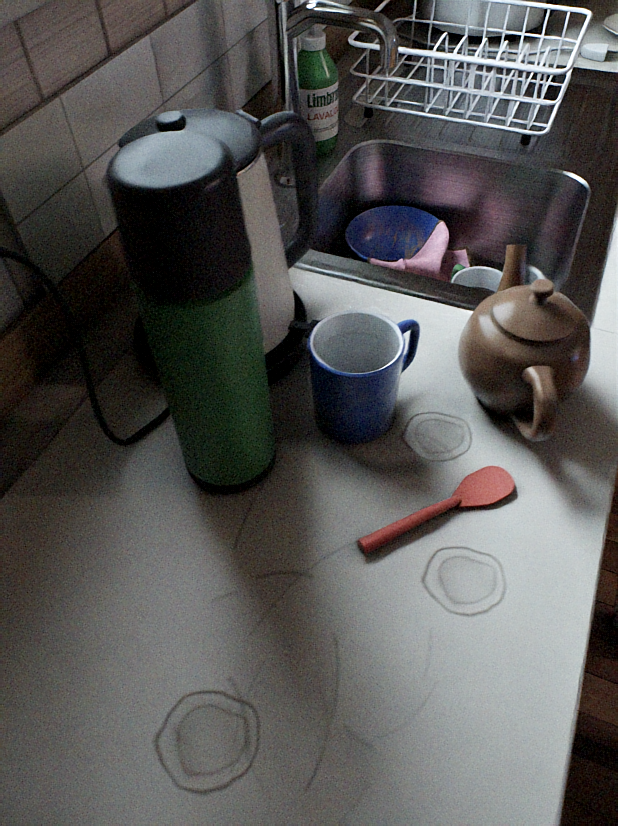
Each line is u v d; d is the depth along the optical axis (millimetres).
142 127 536
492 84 879
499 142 943
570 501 548
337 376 524
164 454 595
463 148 923
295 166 621
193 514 553
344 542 531
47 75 572
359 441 588
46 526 551
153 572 520
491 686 455
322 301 725
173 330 417
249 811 411
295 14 716
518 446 587
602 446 584
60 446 606
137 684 464
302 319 676
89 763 432
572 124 970
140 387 650
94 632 490
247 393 479
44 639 488
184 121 502
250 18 835
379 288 736
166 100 723
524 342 538
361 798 414
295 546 530
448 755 428
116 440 579
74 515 557
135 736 442
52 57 571
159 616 496
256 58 878
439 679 459
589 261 750
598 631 1380
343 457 586
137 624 493
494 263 997
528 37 1171
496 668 462
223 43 795
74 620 496
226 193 365
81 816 413
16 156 555
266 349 625
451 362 657
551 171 883
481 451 585
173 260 376
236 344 438
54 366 674
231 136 519
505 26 1021
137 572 520
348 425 570
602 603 1419
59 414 631
